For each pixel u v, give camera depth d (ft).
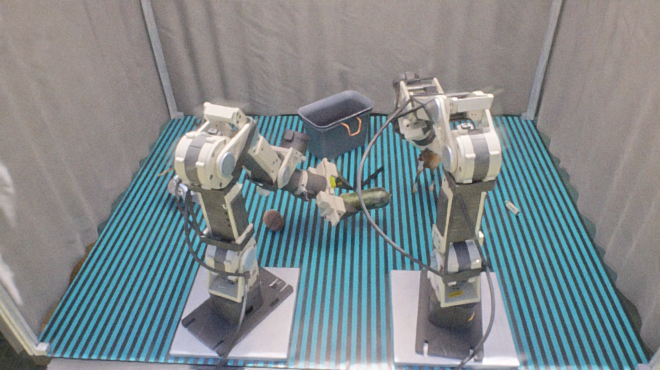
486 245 3.843
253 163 3.098
